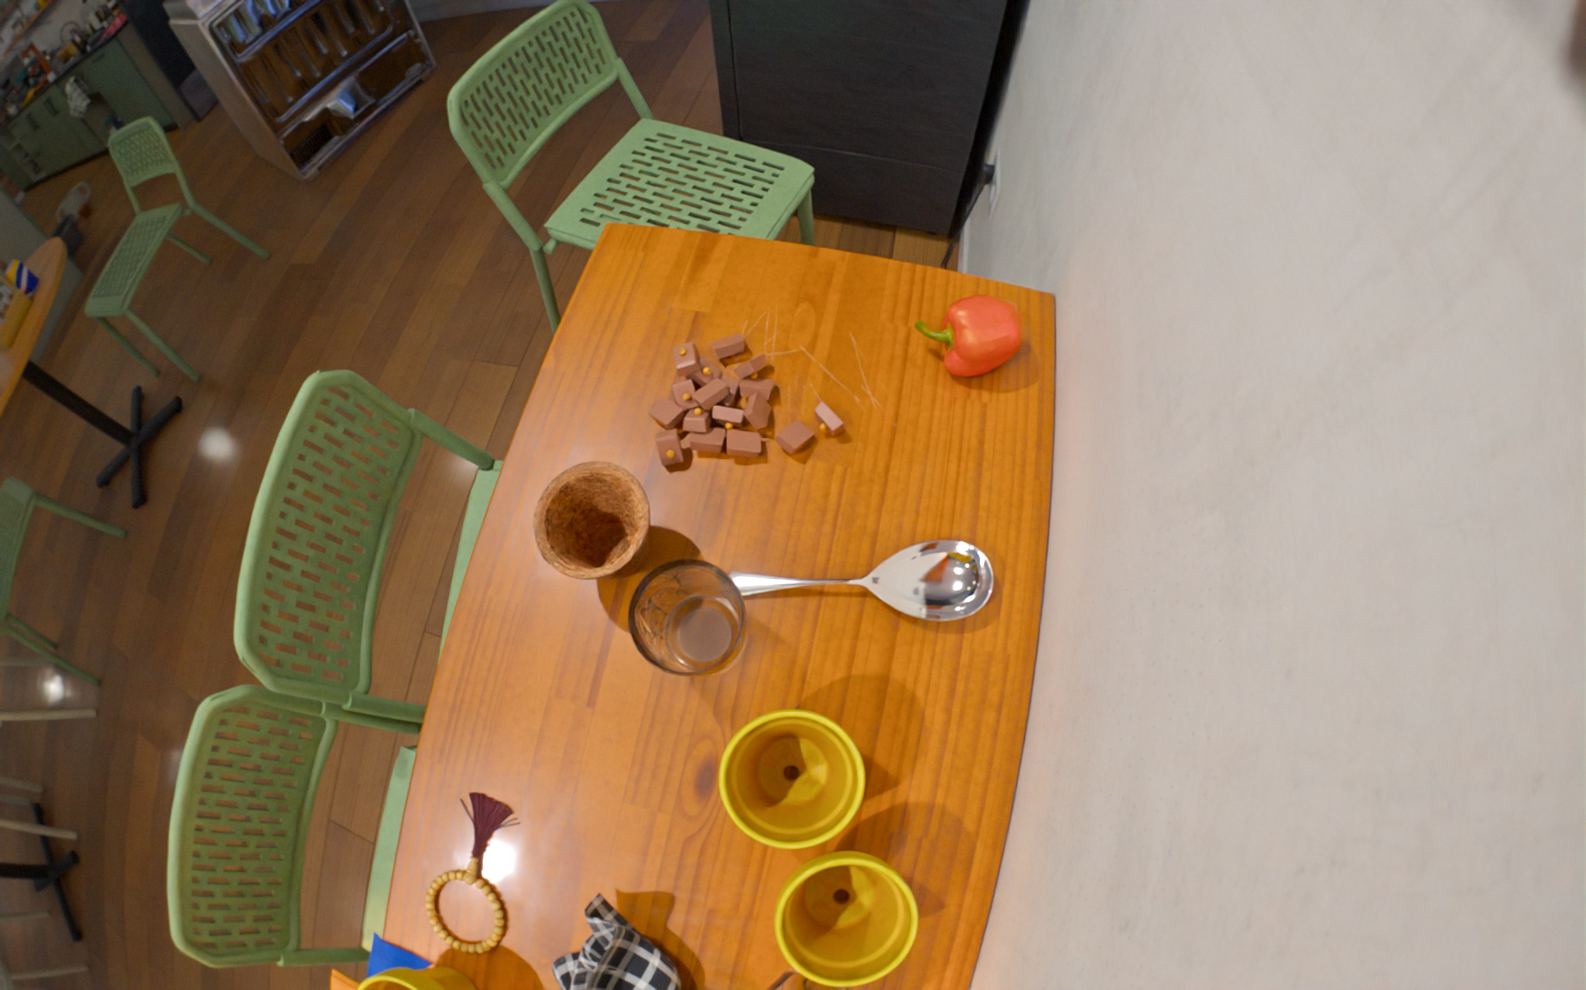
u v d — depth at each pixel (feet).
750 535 1.946
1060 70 2.431
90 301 4.021
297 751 2.143
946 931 1.494
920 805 1.640
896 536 1.934
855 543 1.930
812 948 1.333
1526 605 0.303
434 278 5.500
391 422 2.662
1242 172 0.953
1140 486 1.335
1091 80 1.963
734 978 1.457
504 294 5.374
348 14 5.242
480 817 1.618
